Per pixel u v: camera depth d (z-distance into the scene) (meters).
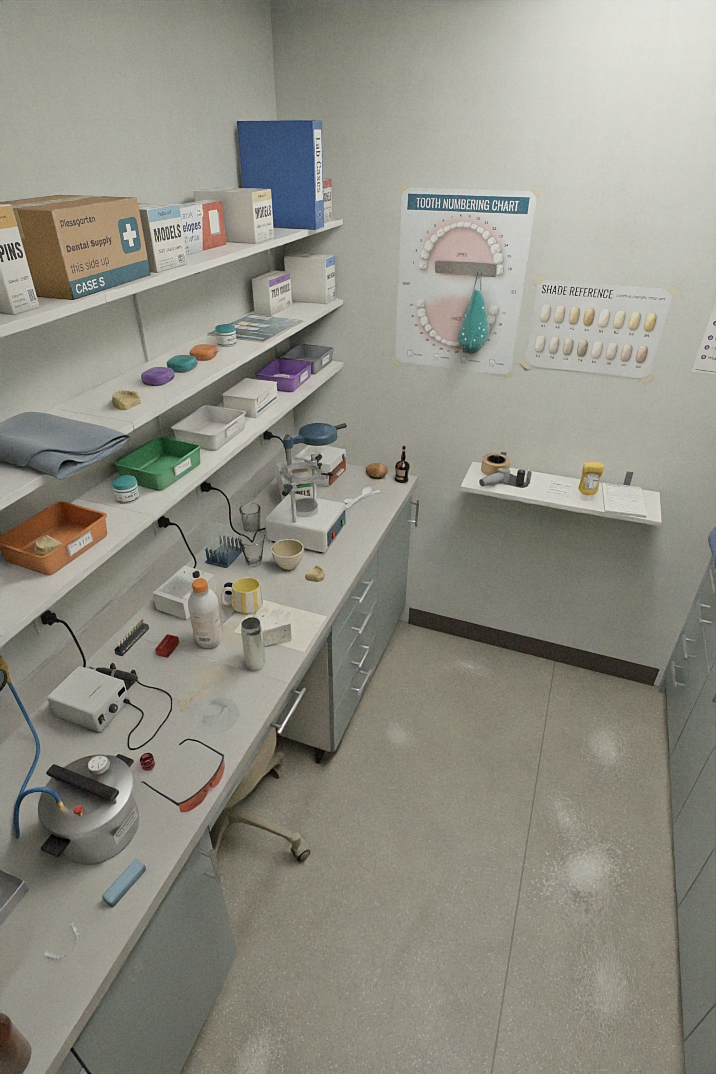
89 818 1.211
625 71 1.744
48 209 1.103
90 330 1.545
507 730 2.604
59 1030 1.040
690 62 1.685
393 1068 1.670
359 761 2.478
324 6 1.922
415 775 2.424
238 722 1.579
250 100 1.978
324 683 2.186
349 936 1.942
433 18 1.839
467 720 2.648
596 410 2.266
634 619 2.672
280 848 2.180
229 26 1.807
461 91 1.908
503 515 2.639
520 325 2.207
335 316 2.445
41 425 1.308
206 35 1.722
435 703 2.727
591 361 2.181
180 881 1.359
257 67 1.977
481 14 1.794
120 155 1.520
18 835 1.256
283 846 2.186
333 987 1.827
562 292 2.099
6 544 1.364
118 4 1.423
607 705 2.716
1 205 1.023
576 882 2.080
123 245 1.282
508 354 2.275
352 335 2.461
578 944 1.922
